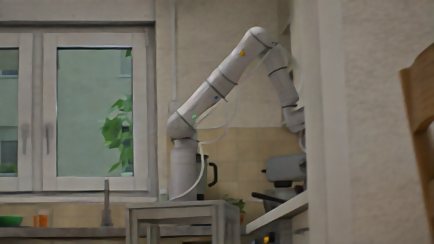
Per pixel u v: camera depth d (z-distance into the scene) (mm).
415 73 1252
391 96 2028
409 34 2056
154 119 5253
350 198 1970
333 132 1989
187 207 3564
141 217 3593
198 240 4494
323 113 1993
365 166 1996
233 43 5260
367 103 2020
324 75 2007
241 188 5118
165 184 5088
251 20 5293
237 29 5276
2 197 5092
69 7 5218
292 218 3654
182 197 3681
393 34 2052
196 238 4495
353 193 1983
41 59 5242
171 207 3578
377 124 2014
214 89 3681
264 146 5170
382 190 1991
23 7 5191
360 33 2045
